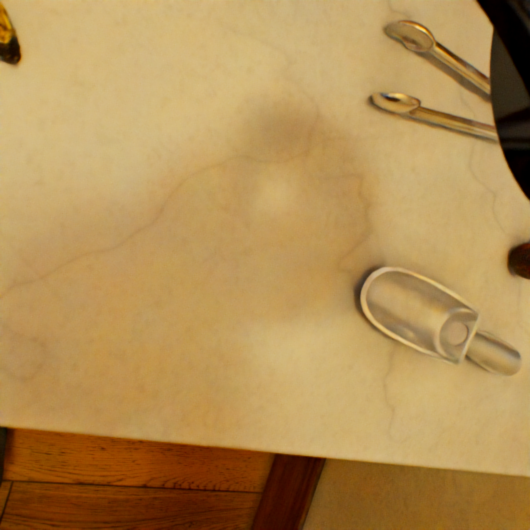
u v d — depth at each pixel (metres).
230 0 0.256
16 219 0.230
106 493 1.230
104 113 0.238
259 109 0.274
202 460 1.337
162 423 0.281
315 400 0.328
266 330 0.301
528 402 0.436
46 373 0.248
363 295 0.315
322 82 0.288
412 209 0.336
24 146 0.226
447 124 0.321
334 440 0.342
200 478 1.344
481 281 0.380
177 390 0.282
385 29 0.301
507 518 0.850
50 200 0.235
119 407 0.268
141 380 0.271
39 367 0.246
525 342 0.419
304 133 0.289
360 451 0.355
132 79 0.241
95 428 0.264
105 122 0.239
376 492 1.107
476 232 0.368
